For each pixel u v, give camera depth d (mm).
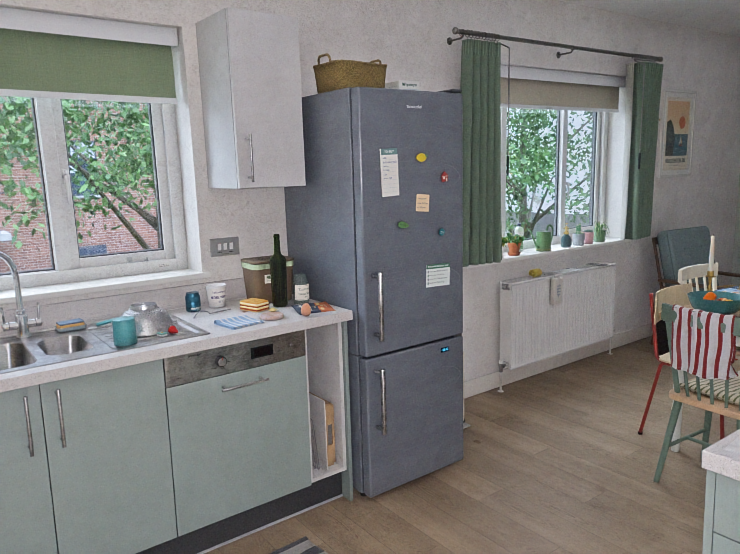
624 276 5118
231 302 2954
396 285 2755
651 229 5277
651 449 3328
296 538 2612
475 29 3784
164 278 2800
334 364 2809
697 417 3724
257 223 3064
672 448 3305
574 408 3899
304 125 2862
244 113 2602
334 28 3193
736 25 5264
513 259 4183
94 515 2189
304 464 2702
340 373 2784
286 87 2704
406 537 2596
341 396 2803
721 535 1345
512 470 3134
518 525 2661
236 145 2601
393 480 2888
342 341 2764
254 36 2588
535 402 4012
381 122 2597
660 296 3401
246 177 2642
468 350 4099
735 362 3308
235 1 2865
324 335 2847
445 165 2844
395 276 2745
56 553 2130
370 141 2574
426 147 2762
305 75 3125
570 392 4171
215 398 2409
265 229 3095
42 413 2055
